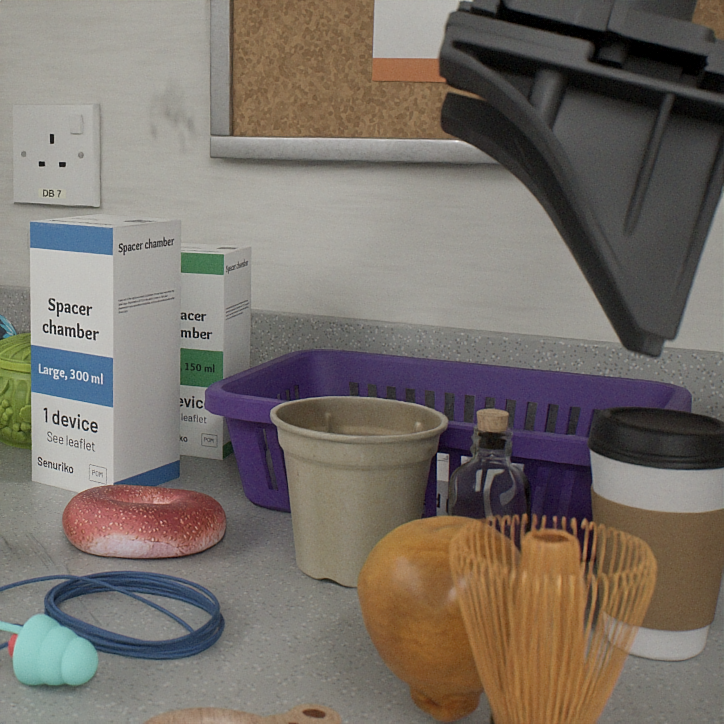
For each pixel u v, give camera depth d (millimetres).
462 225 912
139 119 1068
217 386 797
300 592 648
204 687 540
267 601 636
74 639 531
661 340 434
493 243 899
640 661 555
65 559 699
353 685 539
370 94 936
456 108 483
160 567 686
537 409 826
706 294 818
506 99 425
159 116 1056
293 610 624
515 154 471
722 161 398
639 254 411
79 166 1094
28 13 1129
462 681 478
